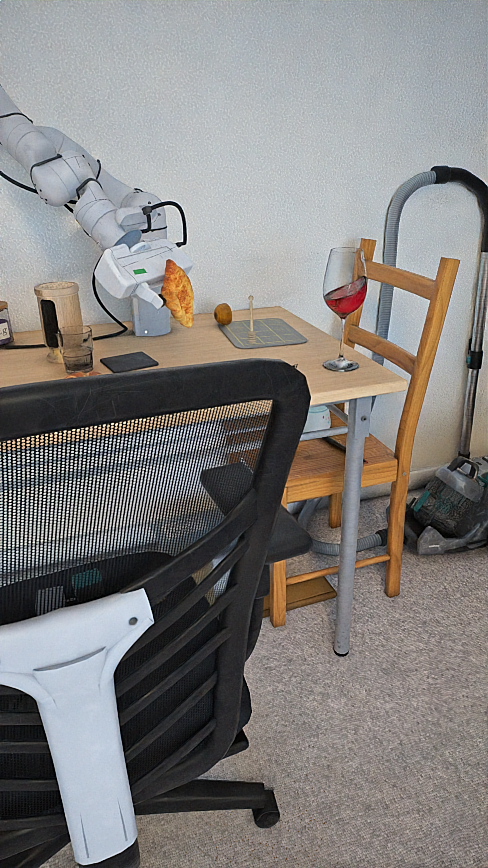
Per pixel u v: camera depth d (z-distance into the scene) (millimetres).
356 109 1595
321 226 1697
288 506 2051
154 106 1440
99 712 588
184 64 1424
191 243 1600
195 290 1656
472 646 1503
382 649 1501
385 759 1229
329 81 1545
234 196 1586
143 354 1312
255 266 1682
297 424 574
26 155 1040
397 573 1642
